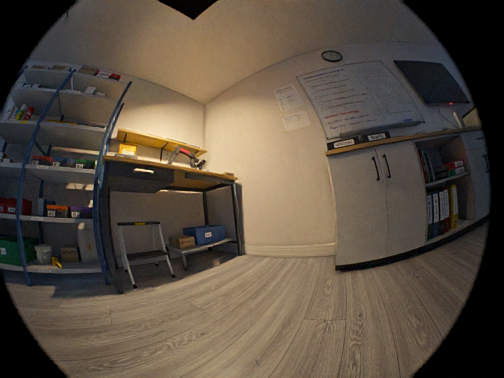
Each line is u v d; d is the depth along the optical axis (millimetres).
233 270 1046
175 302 525
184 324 354
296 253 1140
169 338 242
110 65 574
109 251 478
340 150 635
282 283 713
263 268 1020
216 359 179
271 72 1385
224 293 672
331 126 985
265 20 573
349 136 885
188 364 137
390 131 569
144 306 408
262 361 165
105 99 539
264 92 1465
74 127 342
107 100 564
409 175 316
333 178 685
